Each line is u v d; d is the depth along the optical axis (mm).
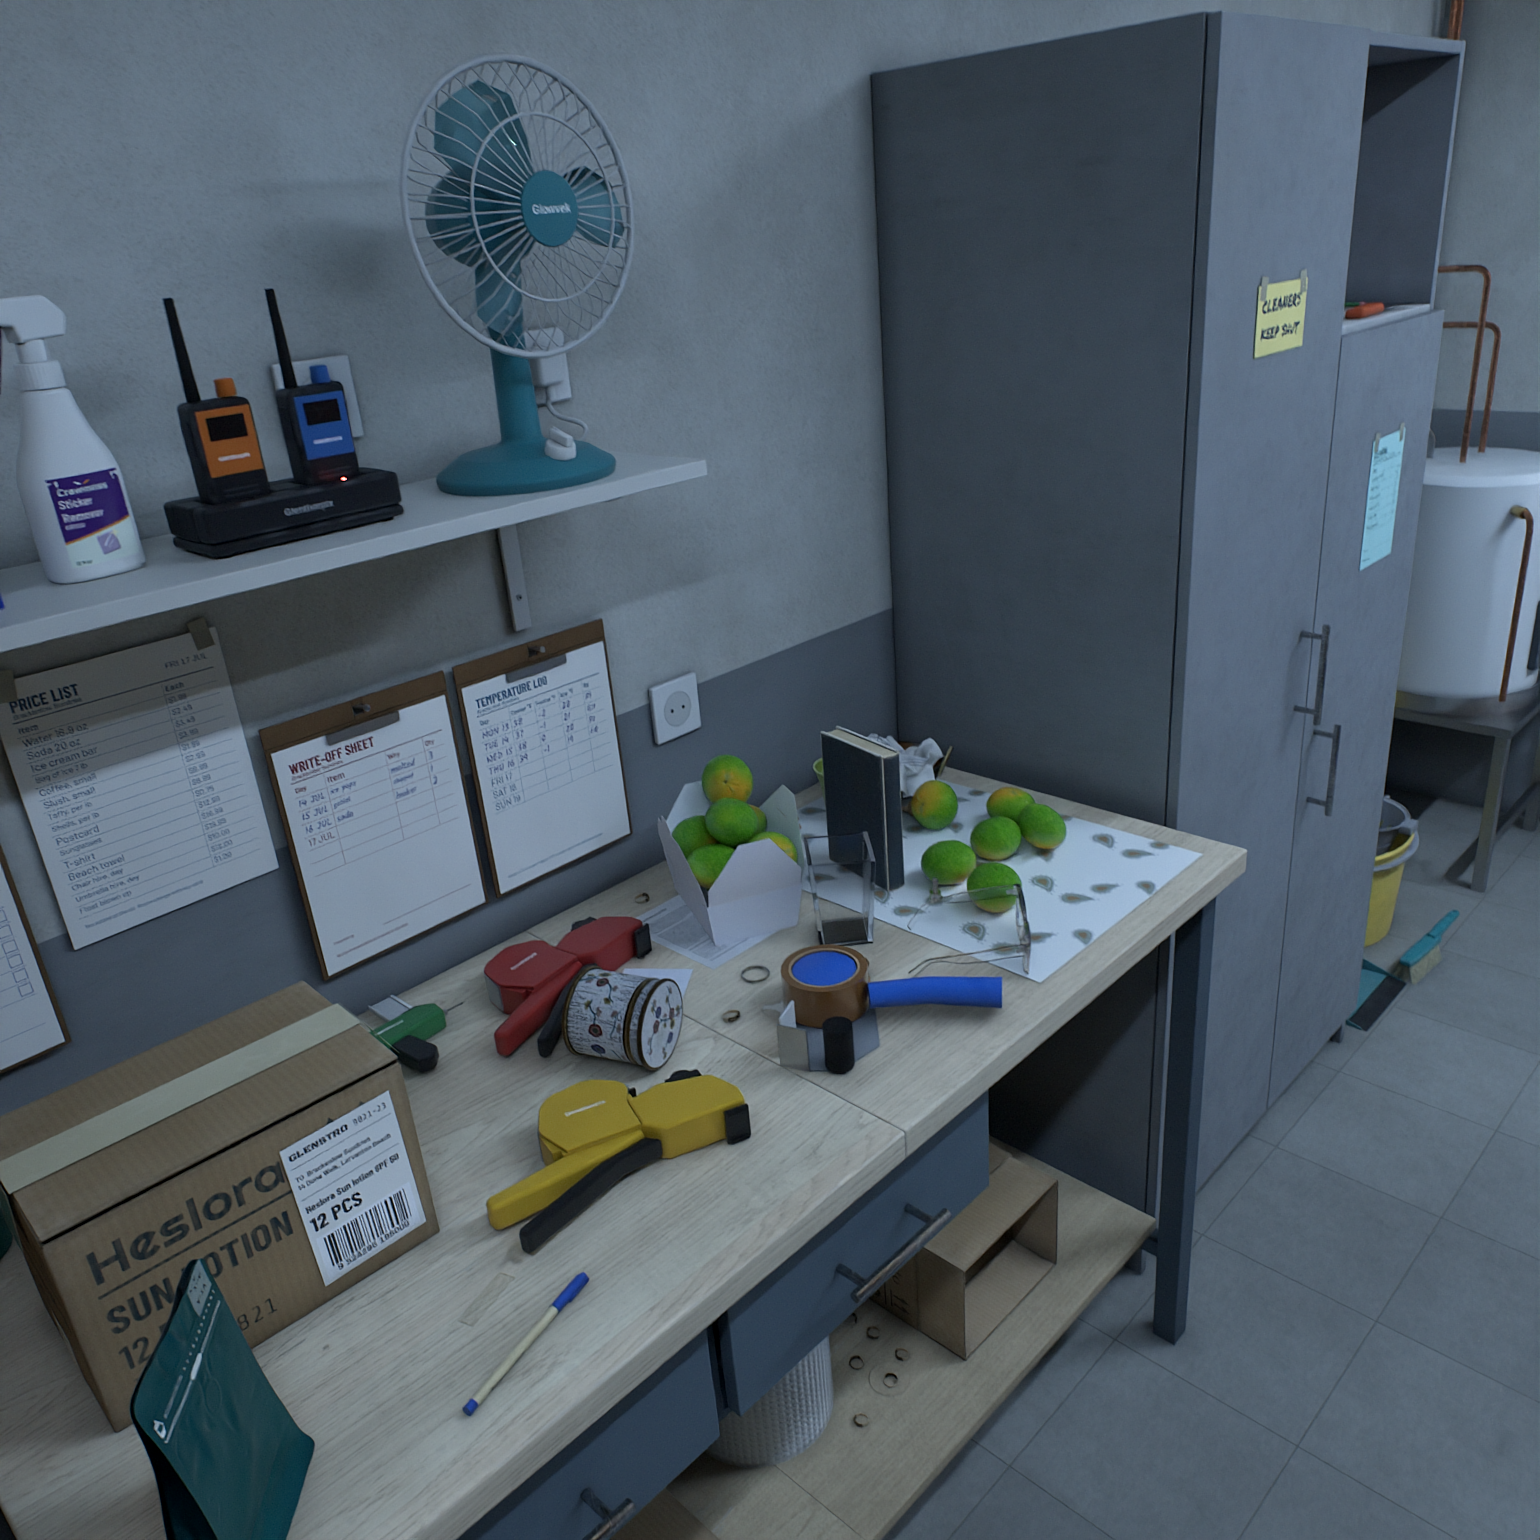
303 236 1262
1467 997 2866
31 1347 1073
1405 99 2070
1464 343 3344
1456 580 3085
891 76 1748
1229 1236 2264
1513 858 3428
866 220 1832
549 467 1290
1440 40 1929
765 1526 1605
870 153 1807
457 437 1436
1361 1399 1940
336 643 1387
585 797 1673
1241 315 1625
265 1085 1056
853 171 1791
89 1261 935
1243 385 1673
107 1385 969
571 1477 1041
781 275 1737
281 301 1261
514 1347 1033
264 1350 1050
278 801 1364
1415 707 3241
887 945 1562
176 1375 821
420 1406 987
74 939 1251
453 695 1510
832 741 1687
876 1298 1915
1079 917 1586
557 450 1294
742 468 1766
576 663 1613
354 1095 1061
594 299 1527
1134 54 1509
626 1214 1164
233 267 1221
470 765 1550
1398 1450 1858
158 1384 802
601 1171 1173
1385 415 2060
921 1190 1350
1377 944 3093
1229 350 1623
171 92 1149
